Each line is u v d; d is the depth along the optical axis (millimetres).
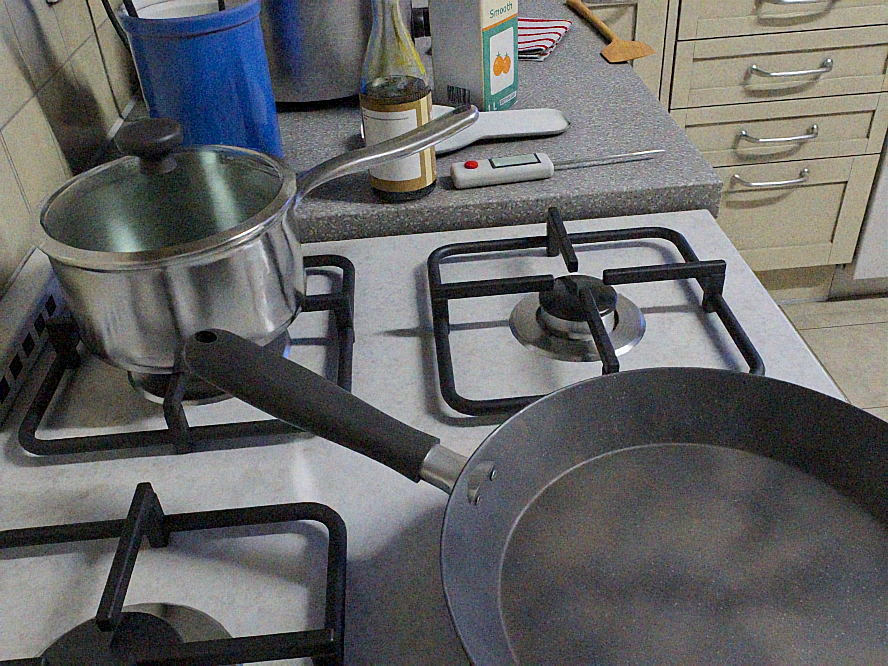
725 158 1842
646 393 444
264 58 769
